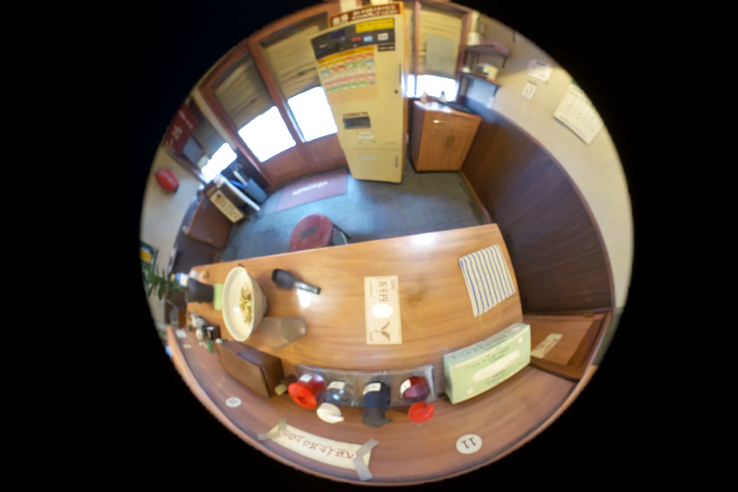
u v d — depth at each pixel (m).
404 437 0.064
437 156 1.268
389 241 0.316
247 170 1.160
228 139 0.616
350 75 0.426
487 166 0.979
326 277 0.289
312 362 0.205
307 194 1.512
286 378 0.159
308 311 0.258
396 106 0.633
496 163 0.850
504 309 0.227
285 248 1.232
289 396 0.135
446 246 0.303
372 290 0.274
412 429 0.081
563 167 0.266
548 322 0.356
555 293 0.406
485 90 0.519
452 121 0.848
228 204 1.077
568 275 0.322
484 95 0.568
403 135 0.936
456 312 0.242
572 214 0.286
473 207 1.303
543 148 0.354
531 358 0.125
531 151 0.460
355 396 0.167
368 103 0.632
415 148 1.322
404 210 1.319
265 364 0.147
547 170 0.393
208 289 0.236
